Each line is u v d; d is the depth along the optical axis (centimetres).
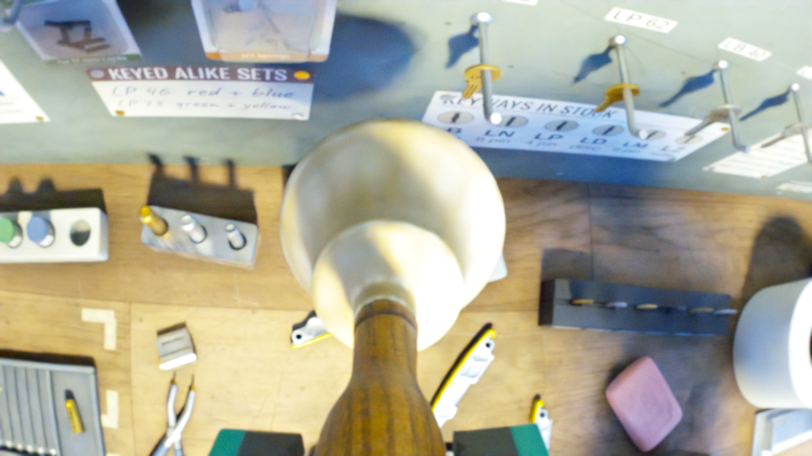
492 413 53.6
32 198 49.1
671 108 39.4
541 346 55.8
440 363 53.7
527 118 42.3
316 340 51.2
